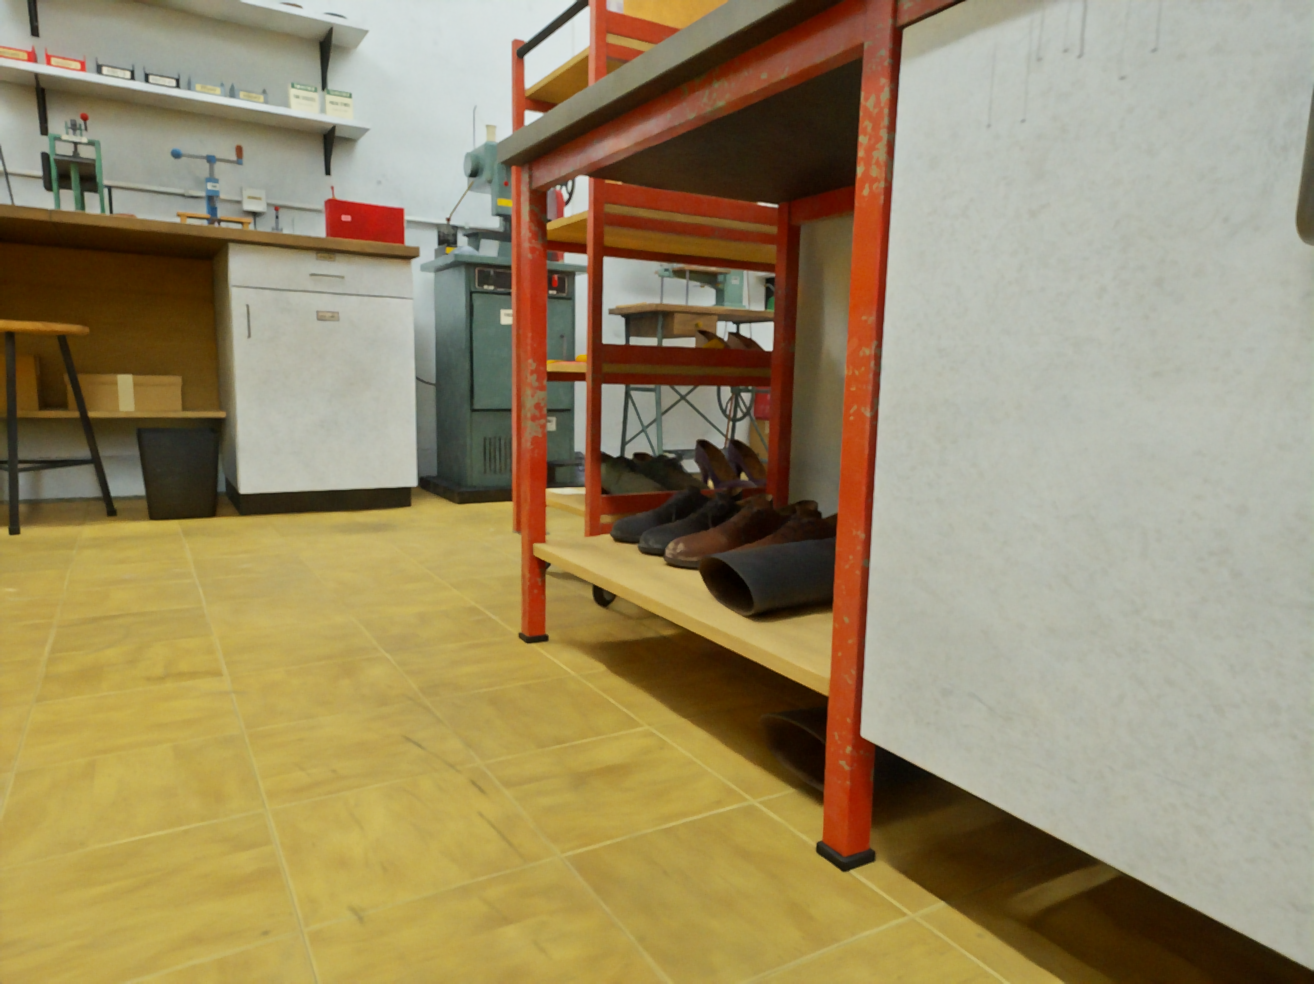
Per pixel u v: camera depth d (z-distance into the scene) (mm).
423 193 3534
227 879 838
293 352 2799
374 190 3440
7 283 2886
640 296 4087
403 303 2950
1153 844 602
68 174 2618
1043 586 662
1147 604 595
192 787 1017
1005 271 677
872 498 827
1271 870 541
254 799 990
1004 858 904
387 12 3384
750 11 876
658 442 3679
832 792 881
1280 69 516
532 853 890
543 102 1992
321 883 833
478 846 901
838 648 861
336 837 913
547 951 741
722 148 1351
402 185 3490
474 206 3643
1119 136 597
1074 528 638
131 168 3041
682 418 4290
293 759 1092
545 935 762
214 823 938
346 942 749
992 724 709
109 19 2962
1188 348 565
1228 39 538
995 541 697
